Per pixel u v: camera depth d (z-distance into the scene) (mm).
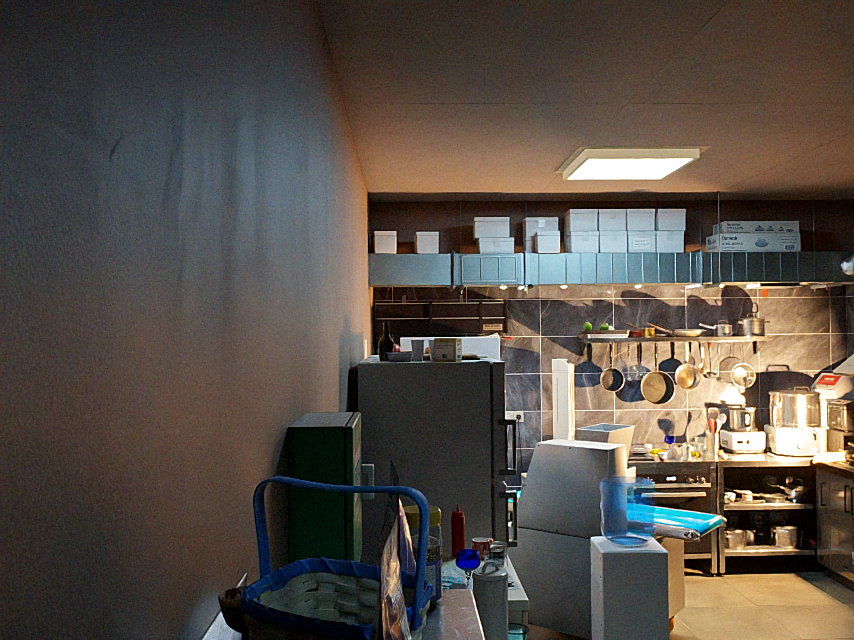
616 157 4338
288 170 1743
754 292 6650
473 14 2501
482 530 3573
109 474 672
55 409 570
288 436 1696
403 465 3568
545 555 4597
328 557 1693
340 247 3166
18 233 517
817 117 3748
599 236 5717
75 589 601
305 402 2005
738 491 6187
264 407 1418
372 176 5050
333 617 952
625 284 5802
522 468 6522
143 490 759
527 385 6576
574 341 6595
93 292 641
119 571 694
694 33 2678
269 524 1460
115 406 688
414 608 829
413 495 826
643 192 5718
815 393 6211
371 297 6163
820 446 6167
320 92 2442
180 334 890
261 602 890
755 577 5996
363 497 1970
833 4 2450
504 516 3577
